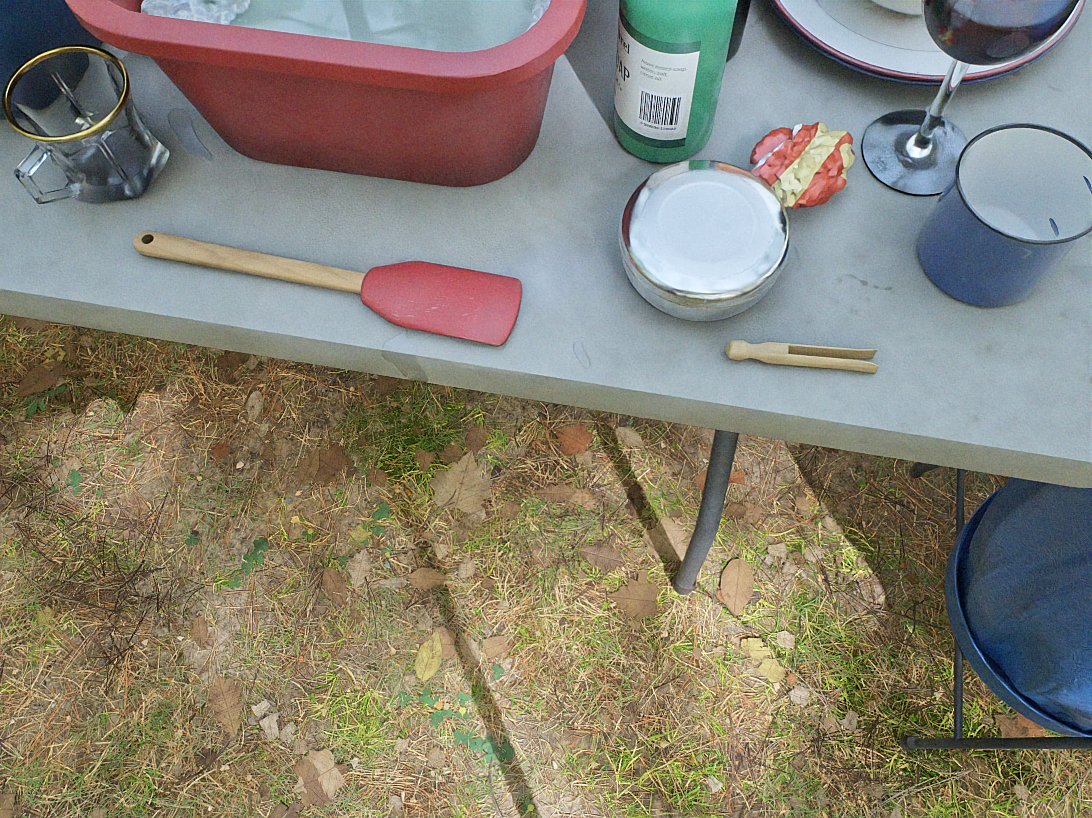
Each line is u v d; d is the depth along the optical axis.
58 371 1.456
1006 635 1.068
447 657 1.270
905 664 1.253
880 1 0.692
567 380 0.616
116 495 1.374
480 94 0.567
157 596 1.311
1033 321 0.622
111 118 0.611
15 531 1.354
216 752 1.226
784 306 0.631
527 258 0.651
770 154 0.637
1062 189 0.608
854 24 0.719
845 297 0.633
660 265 0.588
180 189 0.681
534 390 0.635
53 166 0.692
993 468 0.613
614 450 1.385
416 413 1.416
